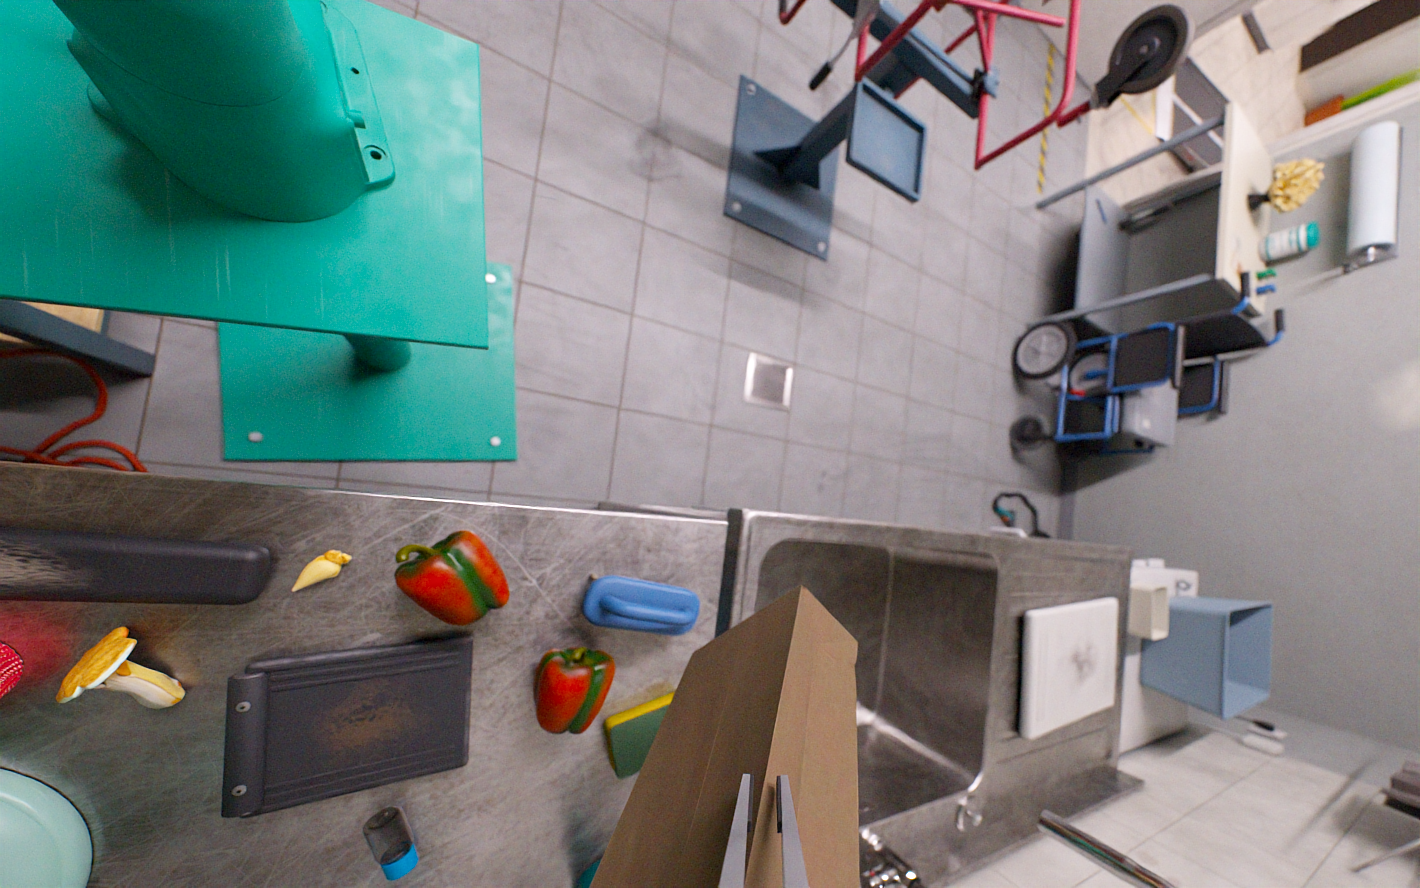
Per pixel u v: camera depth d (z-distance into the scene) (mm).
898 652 1176
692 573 633
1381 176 1850
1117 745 1283
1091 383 2710
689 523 630
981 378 2411
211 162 381
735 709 345
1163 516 2395
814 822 277
